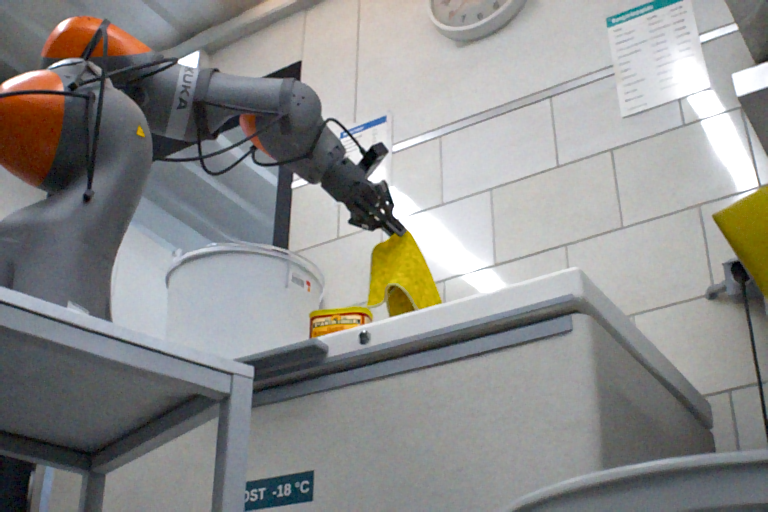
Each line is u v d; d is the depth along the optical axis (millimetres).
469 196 2333
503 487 1189
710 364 1816
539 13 2482
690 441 1514
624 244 2041
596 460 1148
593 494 672
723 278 1883
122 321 3367
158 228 3951
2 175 3235
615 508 657
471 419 1260
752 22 1960
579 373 1208
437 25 2598
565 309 1269
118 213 1292
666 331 1898
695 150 2051
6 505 2766
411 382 1338
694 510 633
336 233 2507
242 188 3922
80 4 3148
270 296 1785
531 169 2266
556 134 2274
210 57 3188
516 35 2490
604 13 2365
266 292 1784
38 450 1342
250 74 3023
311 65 2880
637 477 659
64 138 1290
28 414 1257
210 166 3793
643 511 645
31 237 1189
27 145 1280
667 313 1915
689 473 646
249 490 1399
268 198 3943
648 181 2080
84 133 1300
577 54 2351
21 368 1123
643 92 2190
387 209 1815
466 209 2315
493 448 1223
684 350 1859
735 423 1739
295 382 1469
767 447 1682
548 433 1192
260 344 1735
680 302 1914
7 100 1283
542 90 2360
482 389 1272
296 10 3039
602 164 2165
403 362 1357
